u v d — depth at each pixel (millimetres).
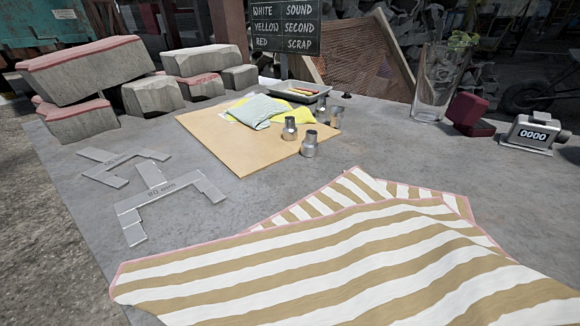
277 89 717
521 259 235
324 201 312
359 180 333
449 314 177
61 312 974
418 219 259
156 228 284
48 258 1194
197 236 272
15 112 3070
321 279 222
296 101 652
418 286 200
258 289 216
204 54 695
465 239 223
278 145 437
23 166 1945
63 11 2699
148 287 214
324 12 2302
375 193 315
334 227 271
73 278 1099
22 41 2546
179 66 651
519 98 2363
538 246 246
